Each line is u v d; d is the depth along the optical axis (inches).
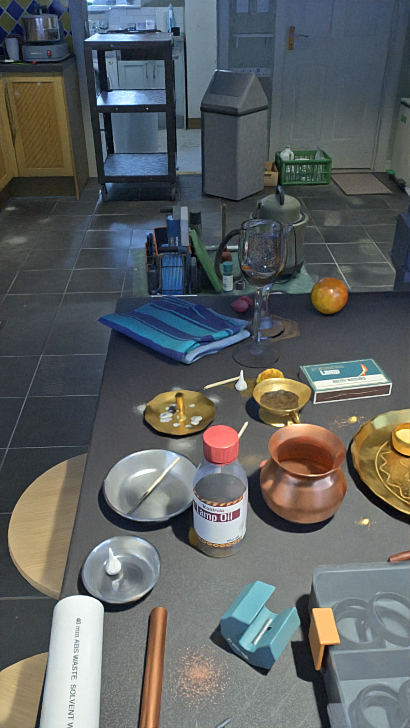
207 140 166.74
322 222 155.81
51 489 39.75
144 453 26.62
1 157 158.94
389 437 28.65
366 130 191.85
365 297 41.28
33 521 37.40
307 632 20.22
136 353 35.30
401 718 17.61
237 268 131.42
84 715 16.57
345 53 179.09
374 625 19.02
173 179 166.86
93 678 17.62
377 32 176.29
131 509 24.16
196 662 19.36
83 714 16.57
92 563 22.10
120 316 37.23
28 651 56.94
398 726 17.24
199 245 119.55
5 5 165.29
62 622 18.87
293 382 30.50
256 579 22.01
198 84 241.74
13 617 59.98
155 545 23.35
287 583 21.86
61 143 163.96
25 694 28.39
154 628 19.76
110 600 20.41
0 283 125.77
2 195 165.90
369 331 37.32
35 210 165.22
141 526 24.17
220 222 156.24
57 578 33.76
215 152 166.85
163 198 173.55
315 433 24.33
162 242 131.49
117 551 22.83
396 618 20.51
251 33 170.81
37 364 99.33
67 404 89.91
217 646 19.81
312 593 19.86
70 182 172.36
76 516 24.69
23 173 168.08
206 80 241.03
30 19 151.12
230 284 119.95
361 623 20.36
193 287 120.96
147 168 172.97
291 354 35.11
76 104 172.63
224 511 21.25
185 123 249.38
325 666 18.18
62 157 166.22
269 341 36.37
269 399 30.13
